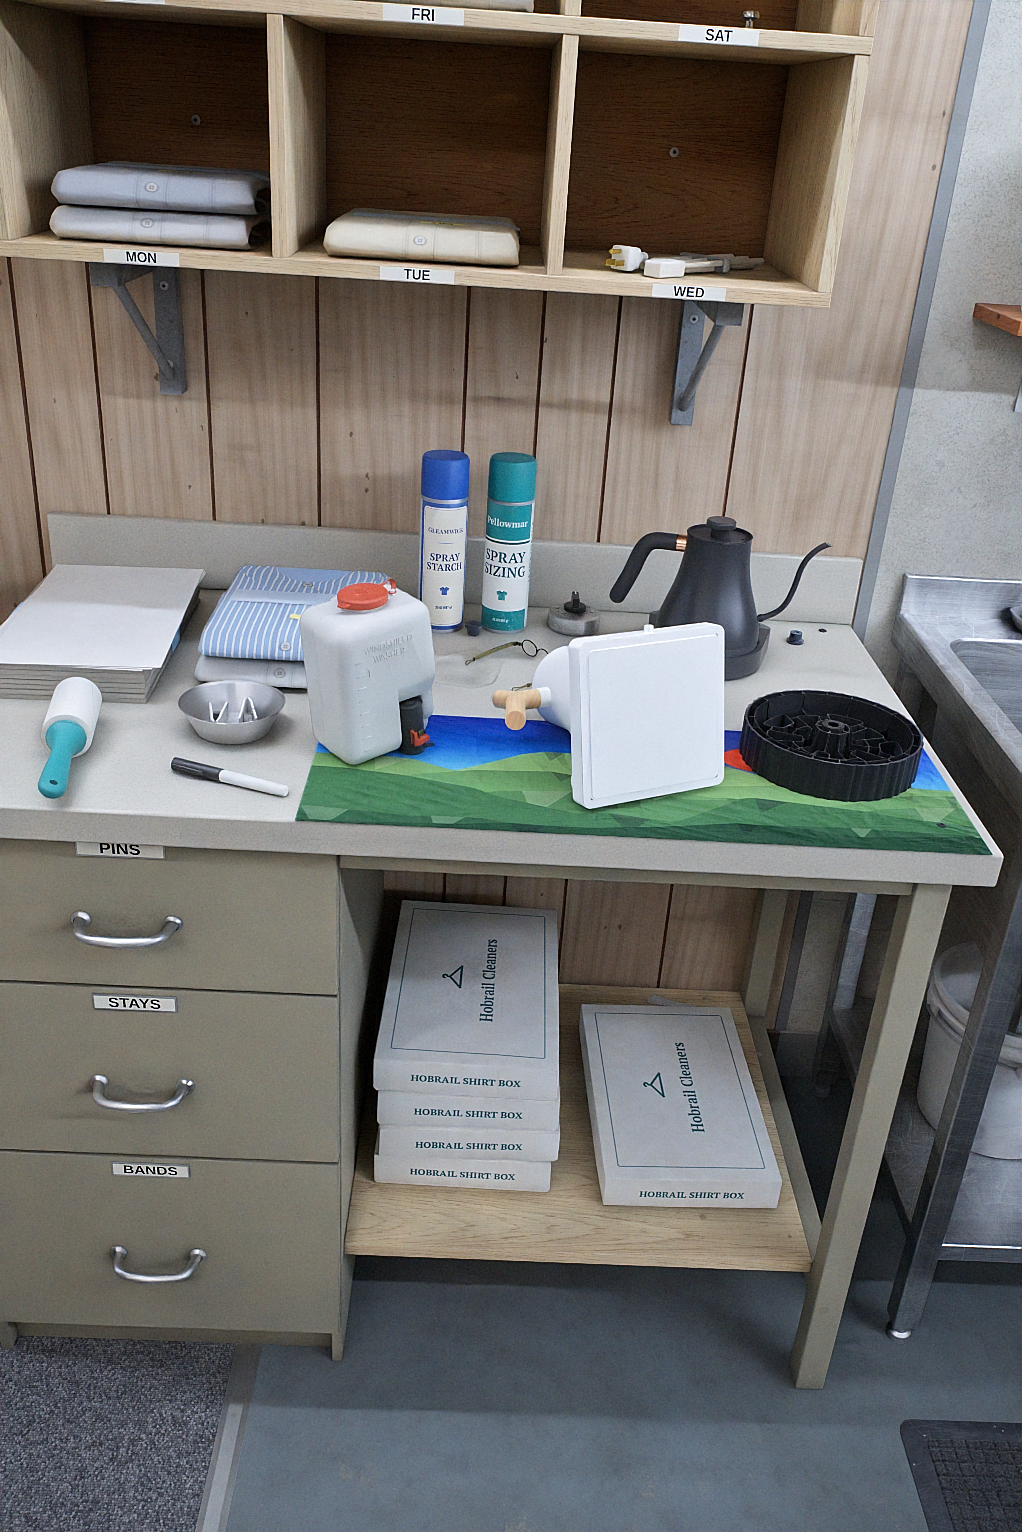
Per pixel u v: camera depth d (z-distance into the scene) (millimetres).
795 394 1766
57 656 1496
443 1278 1870
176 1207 1579
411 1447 1631
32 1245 1608
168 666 1610
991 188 1648
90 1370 1701
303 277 1693
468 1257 1678
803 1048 2291
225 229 1375
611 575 1860
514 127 1604
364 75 1576
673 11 1547
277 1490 1570
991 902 1617
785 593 1874
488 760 1428
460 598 1762
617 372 1751
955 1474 1637
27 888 1363
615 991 2182
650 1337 1801
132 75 1575
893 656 1947
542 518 1845
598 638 1298
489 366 1747
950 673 1693
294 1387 1697
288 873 1356
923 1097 1945
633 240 1665
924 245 1679
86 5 1330
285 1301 1656
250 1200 1574
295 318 1717
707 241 1666
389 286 1699
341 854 1306
